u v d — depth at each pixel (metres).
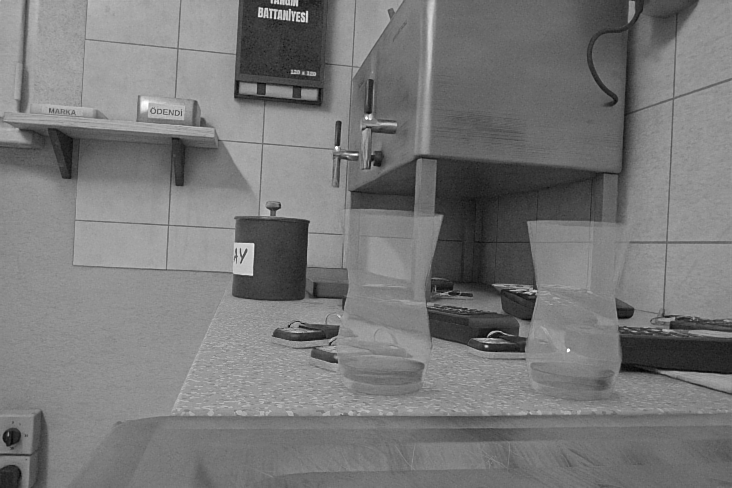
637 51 0.941
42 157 1.350
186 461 0.201
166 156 1.394
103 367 1.377
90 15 1.361
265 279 0.774
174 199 1.398
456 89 0.858
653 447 0.247
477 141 0.864
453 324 0.491
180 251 1.402
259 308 0.675
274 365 0.364
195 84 1.405
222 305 0.686
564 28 0.887
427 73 0.853
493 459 0.231
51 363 1.356
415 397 0.302
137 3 1.379
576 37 0.891
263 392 0.297
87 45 1.360
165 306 1.401
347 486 0.203
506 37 0.871
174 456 0.205
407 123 0.909
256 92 1.396
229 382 0.314
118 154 1.375
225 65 1.417
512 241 1.356
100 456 0.196
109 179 1.372
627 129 0.957
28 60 1.384
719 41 0.772
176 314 1.406
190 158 1.404
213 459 0.204
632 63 0.952
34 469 1.331
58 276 1.358
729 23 0.757
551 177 0.998
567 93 0.889
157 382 1.399
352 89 1.473
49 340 1.355
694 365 0.390
